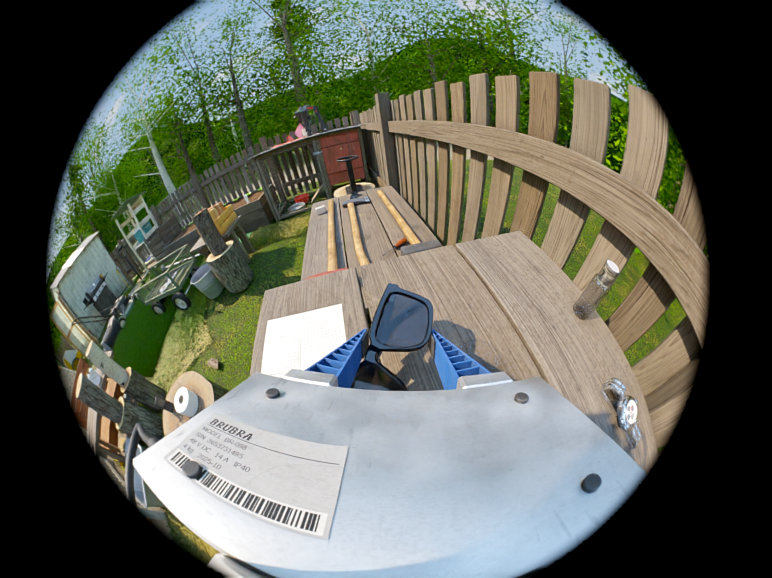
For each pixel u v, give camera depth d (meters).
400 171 1.415
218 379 1.000
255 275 1.764
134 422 0.364
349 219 1.118
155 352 1.061
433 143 0.768
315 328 0.263
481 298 0.261
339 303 0.290
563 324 0.201
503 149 0.367
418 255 0.344
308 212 2.624
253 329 1.294
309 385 0.075
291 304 0.301
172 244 2.117
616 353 0.136
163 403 0.460
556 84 0.146
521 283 0.266
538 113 0.236
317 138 1.917
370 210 1.167
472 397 0.063
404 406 0.063
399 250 0.848
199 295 1.579
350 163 1.465
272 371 0.221
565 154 0.208
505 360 0.192
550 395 0.050
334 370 0.107
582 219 0.247
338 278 0.329
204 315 1.461
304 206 2.667
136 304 1.724
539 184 0.335
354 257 0.855
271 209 2.382
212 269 1.375
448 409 0.058
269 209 2.548
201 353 1.156
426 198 1.095
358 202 1.239
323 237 1.016
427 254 0.343
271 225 2.442
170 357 1.119
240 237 1.858
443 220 0.947
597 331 0.173
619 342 0.177
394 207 1.087
